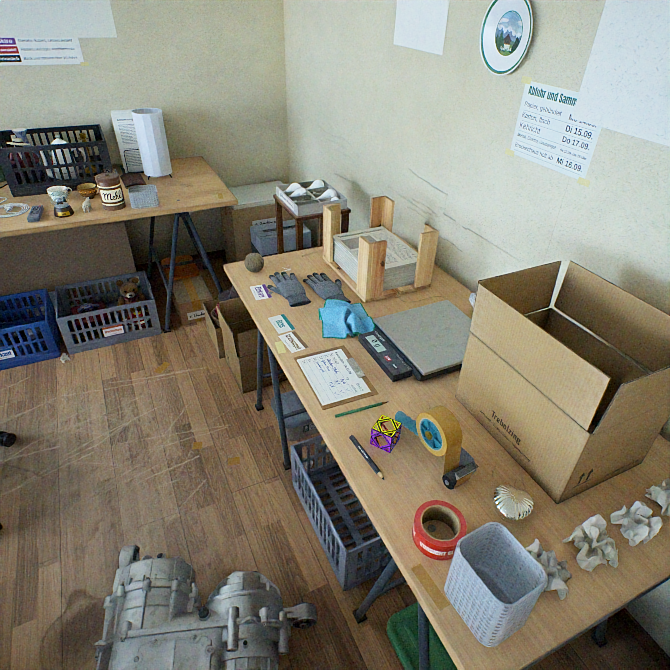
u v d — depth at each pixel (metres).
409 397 1.377
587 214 1.391
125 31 2.654
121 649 1.298
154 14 2.669
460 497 1.117
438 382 1.432
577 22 1.290
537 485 1.150
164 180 2.732
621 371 1.196
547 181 1.488
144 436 2.204
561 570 0.943
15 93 2.593
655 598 1.492
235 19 2.845
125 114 2.694
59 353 2.622
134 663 1.259
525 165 1.550
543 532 1.053
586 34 1.275
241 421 2.293
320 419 1.299
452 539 0.979
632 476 1.180
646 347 1.129
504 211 1.677
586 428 0.973
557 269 1.286
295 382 1.414
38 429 2.221
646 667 1.524
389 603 1.649
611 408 0.928
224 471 2.062
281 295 1.795
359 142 2.470
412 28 1.890
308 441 1.908
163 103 2.912
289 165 3.442
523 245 1.635
